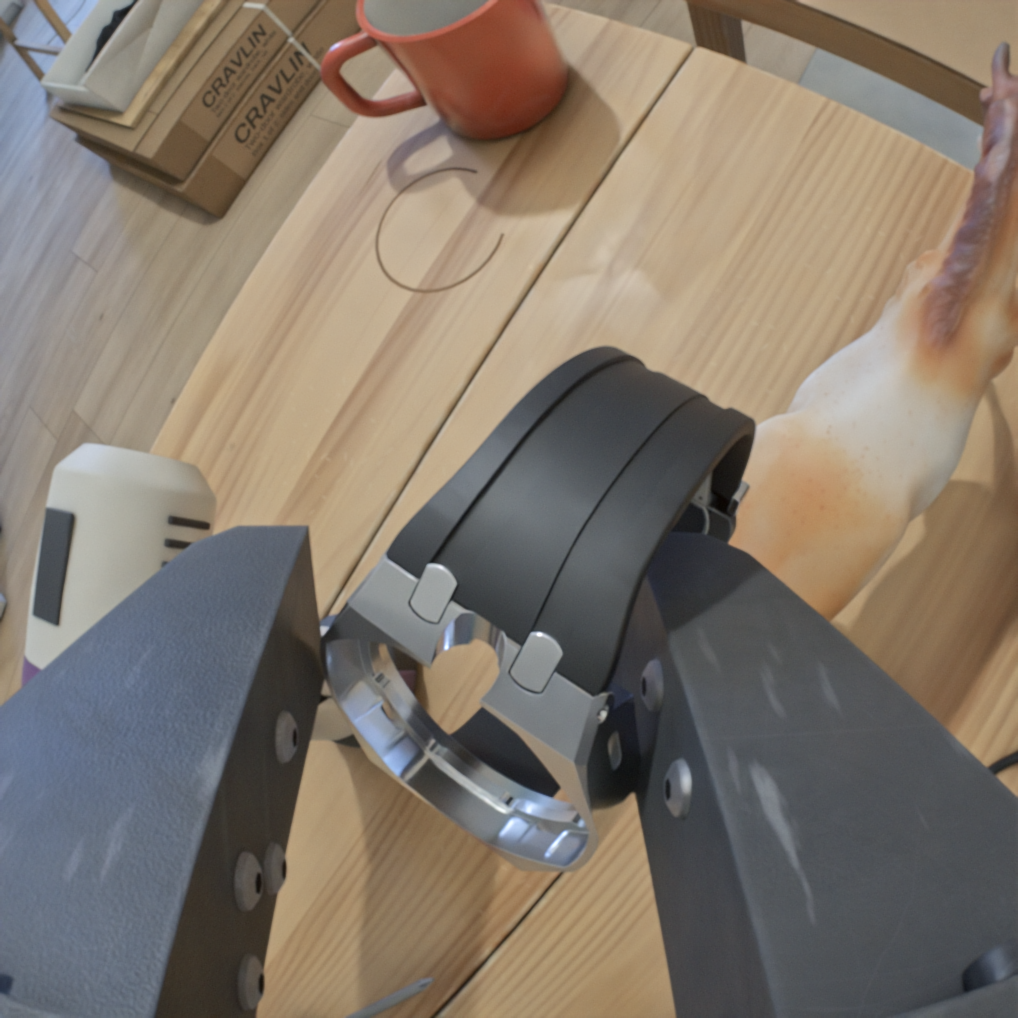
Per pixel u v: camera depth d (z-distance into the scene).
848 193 0.294
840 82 1.015
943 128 0.945
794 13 0.313
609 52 0.345
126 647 0.073
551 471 0.080
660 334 0.318
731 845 0.054
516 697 0.077
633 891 0.289
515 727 0.077
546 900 0.302
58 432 1.549
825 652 0.076
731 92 0.319
